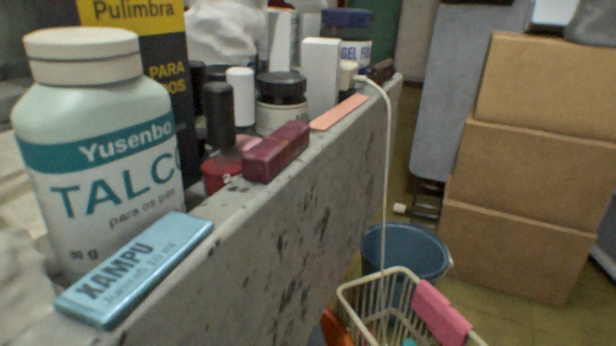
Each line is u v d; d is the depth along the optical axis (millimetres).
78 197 137
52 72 124
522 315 1196
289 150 224
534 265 1201
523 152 1099
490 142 1130
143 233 152
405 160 2268
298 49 469
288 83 294
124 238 156
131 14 175
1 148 345
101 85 132
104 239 149
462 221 1240
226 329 186
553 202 1118
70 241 144
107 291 123
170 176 170
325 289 359
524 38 1049
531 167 1105
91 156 135
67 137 127
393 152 2373
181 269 144
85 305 117
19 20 495
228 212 179
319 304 350
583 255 1126
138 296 125
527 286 1242
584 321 1180
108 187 143
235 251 178
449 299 1249
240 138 268
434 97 1443
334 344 828
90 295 121
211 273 162
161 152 161
